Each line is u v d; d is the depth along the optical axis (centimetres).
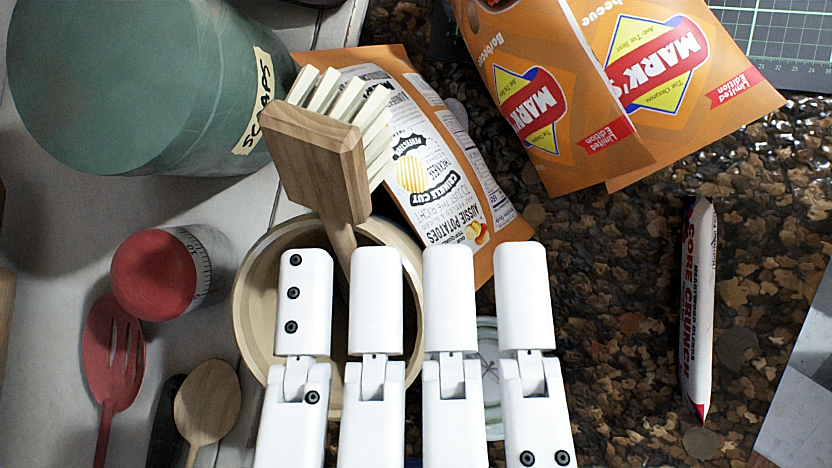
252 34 29.5
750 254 34.5
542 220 37.3
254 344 28.5
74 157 25.8
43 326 41.1
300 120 17.8
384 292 13.1
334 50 32.6
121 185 38.3
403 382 12.7
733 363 35.4
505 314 12.8
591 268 36.9
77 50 25.2
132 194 38.2
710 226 31.1
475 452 11.2
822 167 33.2
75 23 25.1
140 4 24.2
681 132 31.6
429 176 30.0
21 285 41.2
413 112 31.0
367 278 13.2
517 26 28.2
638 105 31.1
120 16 24.5
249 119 29.3
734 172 34.3
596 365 37.4
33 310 41.2
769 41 33.0
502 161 37.6
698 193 34.9
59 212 39.8
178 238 31.9
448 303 12.9
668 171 35.2
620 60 30.7
